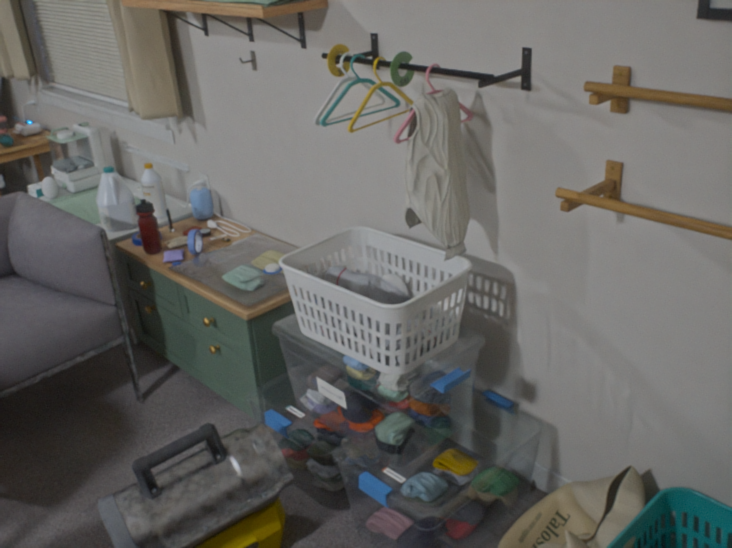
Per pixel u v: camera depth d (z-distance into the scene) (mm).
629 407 2011
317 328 2115
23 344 2532
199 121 3130
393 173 2373
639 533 1892
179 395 2954
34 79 4307
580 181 1881
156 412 2862
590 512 2030
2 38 4072
